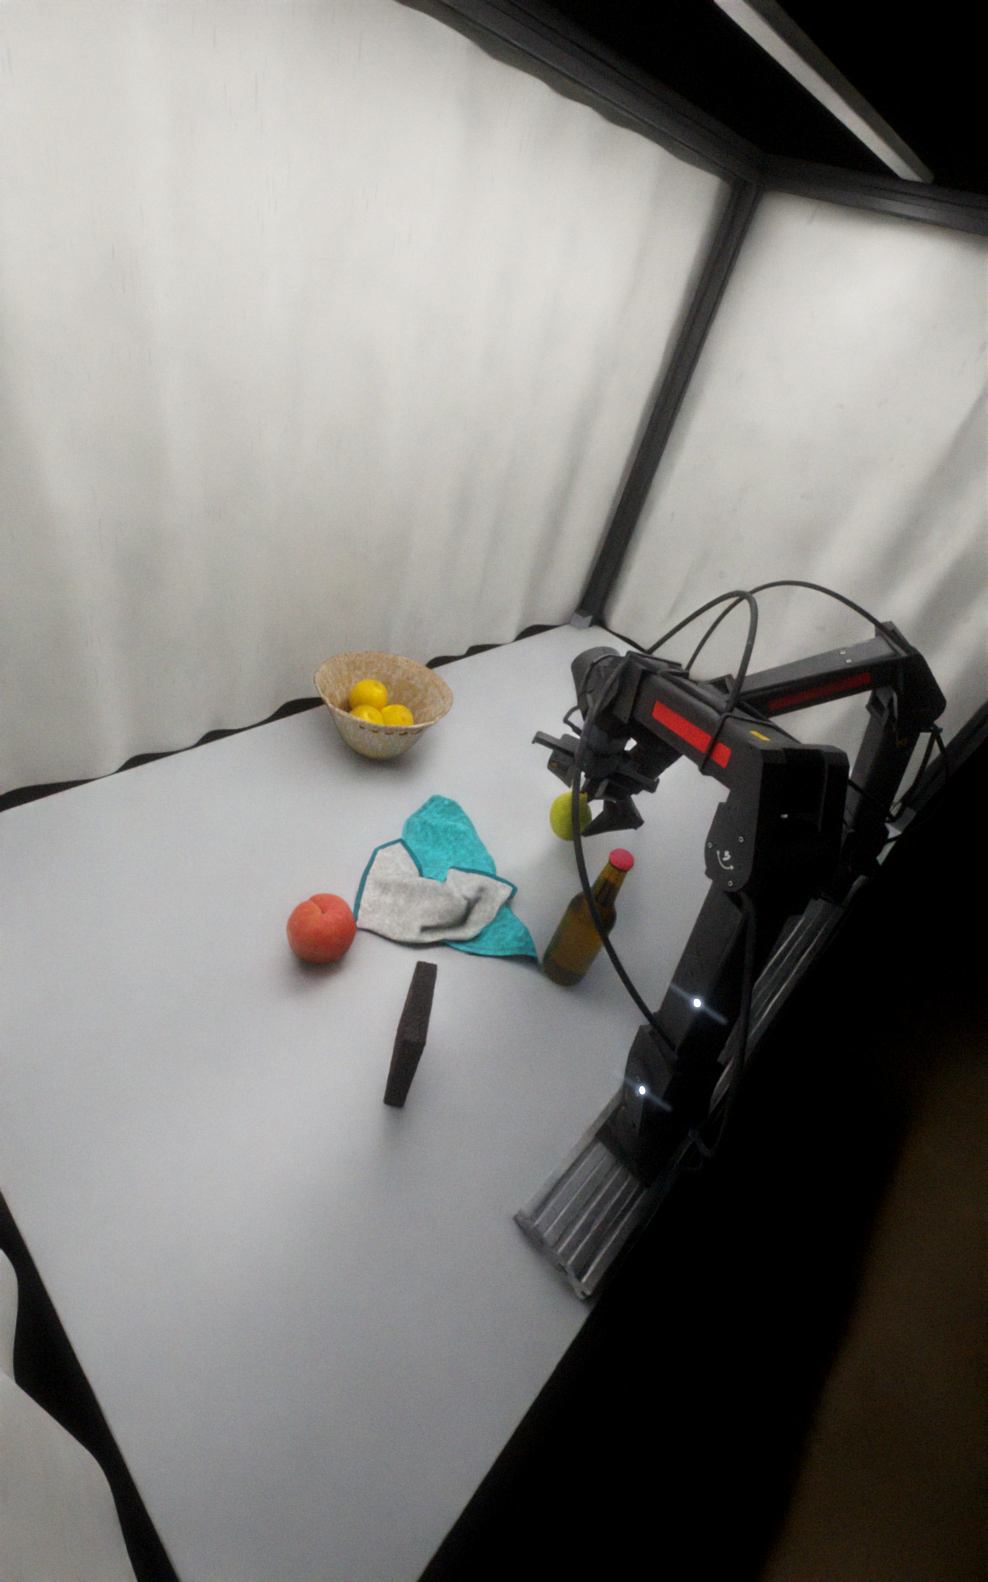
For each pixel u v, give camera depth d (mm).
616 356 1281
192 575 898
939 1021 1982
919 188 1030
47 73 545
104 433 726
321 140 716
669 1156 700
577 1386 1155
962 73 2161
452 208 859
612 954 551
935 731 865
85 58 553
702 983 573
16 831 862
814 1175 1538
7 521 708
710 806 1253
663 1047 625
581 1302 616
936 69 2037
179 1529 463
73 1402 1006
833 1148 1599
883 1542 1095
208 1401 513
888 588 1298
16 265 590
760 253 1242
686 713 600
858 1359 1282
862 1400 1234
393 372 924
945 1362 1312
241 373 784
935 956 2193
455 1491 507
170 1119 652
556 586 1614
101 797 936
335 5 657
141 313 676
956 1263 1461
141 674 931
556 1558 999
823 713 1449
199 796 979
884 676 831
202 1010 741
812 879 518
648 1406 1157
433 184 815
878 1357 1292
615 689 698
